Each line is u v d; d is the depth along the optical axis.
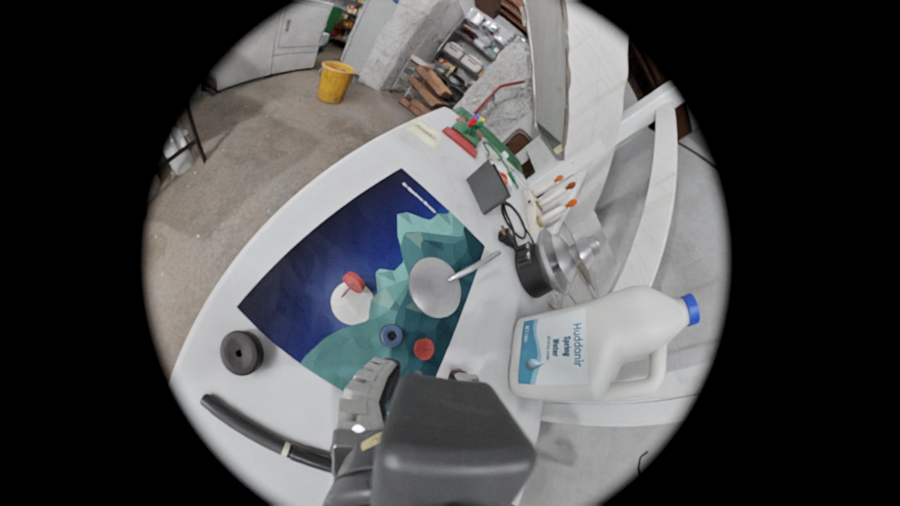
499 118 1.601
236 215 0.570
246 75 0.596
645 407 0.115
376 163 0.251
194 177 0.406
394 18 0.930
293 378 0.105
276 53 0.668
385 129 1.499
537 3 0.271
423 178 0.302
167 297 0.245
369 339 0.159
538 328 0.246
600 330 0.162
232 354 0.075
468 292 0.259
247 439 0.055
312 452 0.079
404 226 0.237
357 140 1.231
